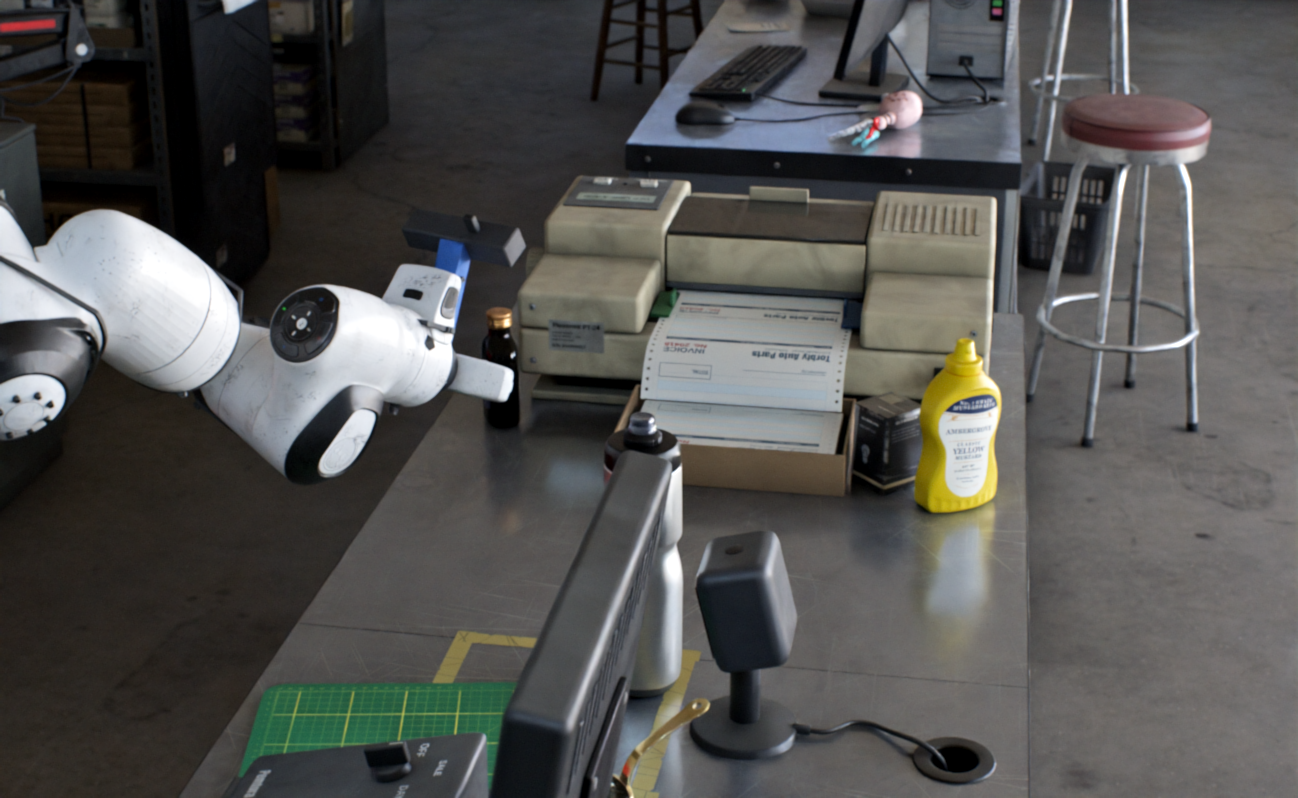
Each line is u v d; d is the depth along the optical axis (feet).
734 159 11.835
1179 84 27.458
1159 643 12.951
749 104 12.805
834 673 6.146
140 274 4.859
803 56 14.007
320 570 13.932
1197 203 22.161
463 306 18.987
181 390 5.226
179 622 13.227
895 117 12.109
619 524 4.029
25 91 17.886
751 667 5.604
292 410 5.707
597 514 4.060
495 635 6.367
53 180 18.062
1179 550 14.199
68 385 4.691
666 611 5.891
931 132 12.165
